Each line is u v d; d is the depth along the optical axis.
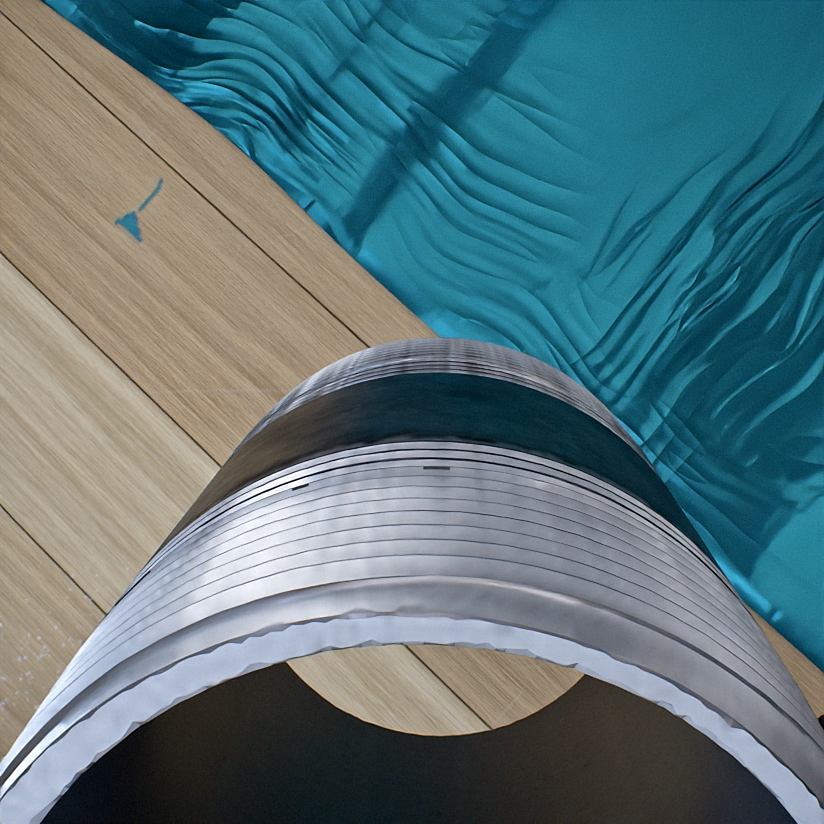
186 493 0.300
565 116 0.294
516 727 0.198
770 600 0.274
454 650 0.285
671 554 0.100
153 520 0.301
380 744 0.195
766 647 0.095
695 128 0.289
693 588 0.094
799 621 0.273
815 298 0.280
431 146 0.299
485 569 0.080
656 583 0.088
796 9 0.288
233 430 0.300
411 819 0.175
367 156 0.302
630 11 0.294
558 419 0.135
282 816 0.161
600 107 0.293
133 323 0.308
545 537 0.090
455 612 0.077
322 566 0.081
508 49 0.298
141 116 0.314
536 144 0.295
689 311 0.284
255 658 0.077
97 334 0.309
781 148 0.285
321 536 0.087
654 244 0.287
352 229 0.300
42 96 0.319
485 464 0.105
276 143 0.306
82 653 0.092
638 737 0.165
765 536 0.276
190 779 0.145
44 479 0.307
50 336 0.311
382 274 0.298
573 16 0.296
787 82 0.286
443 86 0.300
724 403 0.281
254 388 0.301
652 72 0.292
